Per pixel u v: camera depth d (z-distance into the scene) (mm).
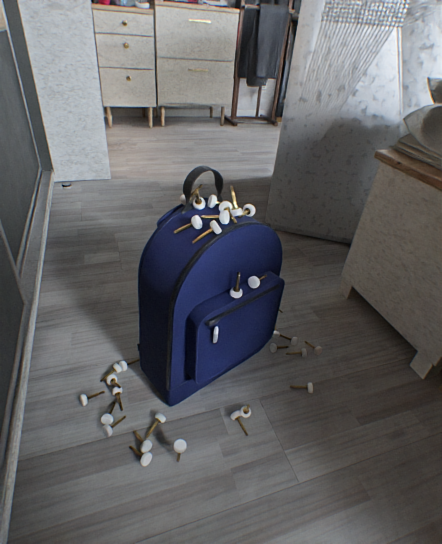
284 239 1419
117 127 2656
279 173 1315
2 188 898
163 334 654
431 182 775
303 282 1185
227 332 672
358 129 1161
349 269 1086
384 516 620
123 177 1840
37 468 643
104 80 2395
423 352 861
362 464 693
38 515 583
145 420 736
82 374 818
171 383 704
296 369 877
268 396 806
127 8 2207
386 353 944
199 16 2393
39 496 606
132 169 1946
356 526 604
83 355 863
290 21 2766
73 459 660
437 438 751
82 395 748
